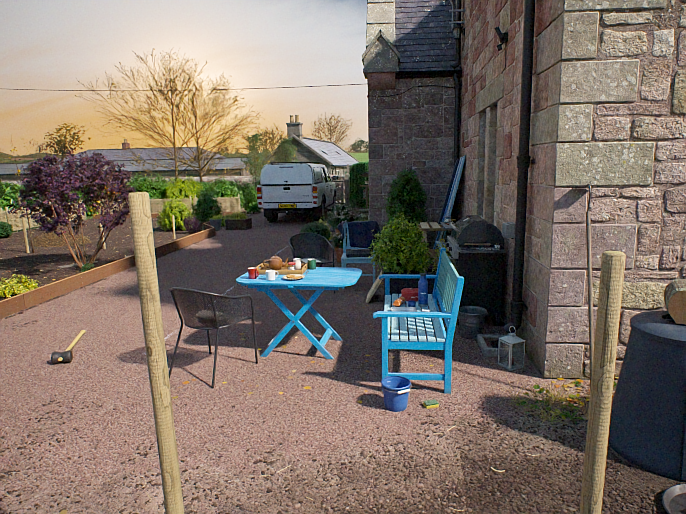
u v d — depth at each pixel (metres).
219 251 10.075
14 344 4.829
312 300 4.224
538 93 3.964
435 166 8.884
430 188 8.969
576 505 2.408
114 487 2.613
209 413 3.398
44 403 3.569
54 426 3.241
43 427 3.232
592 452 1.459
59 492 2.576
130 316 5.687
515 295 4.340
